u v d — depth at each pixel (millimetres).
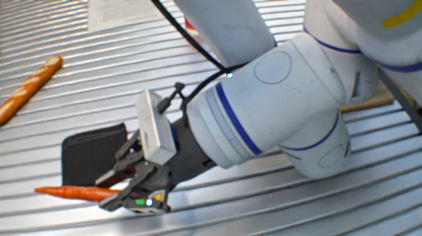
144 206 432
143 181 452
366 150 623
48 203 550
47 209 547
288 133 406
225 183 589
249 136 400
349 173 576
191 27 889
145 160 471
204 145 407
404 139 633
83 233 512
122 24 944
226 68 493
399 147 608
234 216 531
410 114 672
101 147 630
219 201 558
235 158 414
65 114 701
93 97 734
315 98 379
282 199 548
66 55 853
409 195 532
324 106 387
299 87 376
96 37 908
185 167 429
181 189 576
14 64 843
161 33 905
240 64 492
